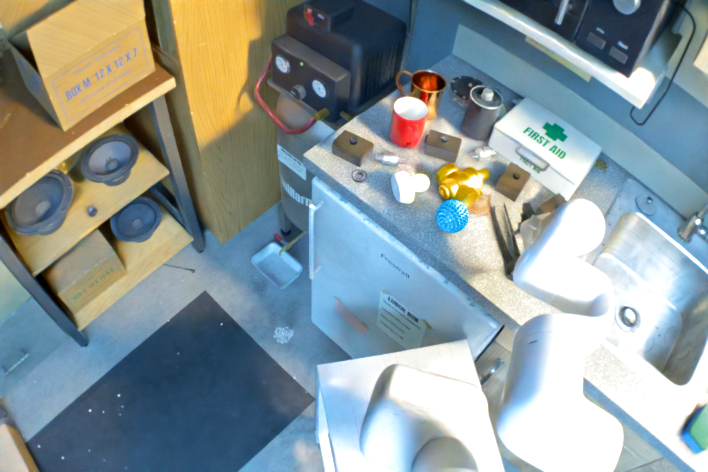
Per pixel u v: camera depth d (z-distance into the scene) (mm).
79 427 1600
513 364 502
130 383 1721
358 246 1245
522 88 1322
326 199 1216
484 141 1230
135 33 1190
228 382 1763
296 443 1660
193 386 1741
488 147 1180
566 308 642
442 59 1476
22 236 1452
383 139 1207
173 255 2038
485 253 1048
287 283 1948
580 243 638
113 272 1750
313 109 1430
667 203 1171
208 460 1595
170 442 1616
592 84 1155
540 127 1171
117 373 1736
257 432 1670
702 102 940
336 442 949
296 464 1618
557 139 1153
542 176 1149
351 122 1233
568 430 415
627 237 1203
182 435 1635
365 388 1016
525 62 1260
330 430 962
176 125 1625
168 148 1529
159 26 1280
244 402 1727
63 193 1419
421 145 1205
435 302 1145
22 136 1177
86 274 1637
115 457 1558
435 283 1096
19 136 1177
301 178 1644
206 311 1911
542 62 1228
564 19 738
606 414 443
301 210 1788
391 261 1175
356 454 938
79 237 1473
